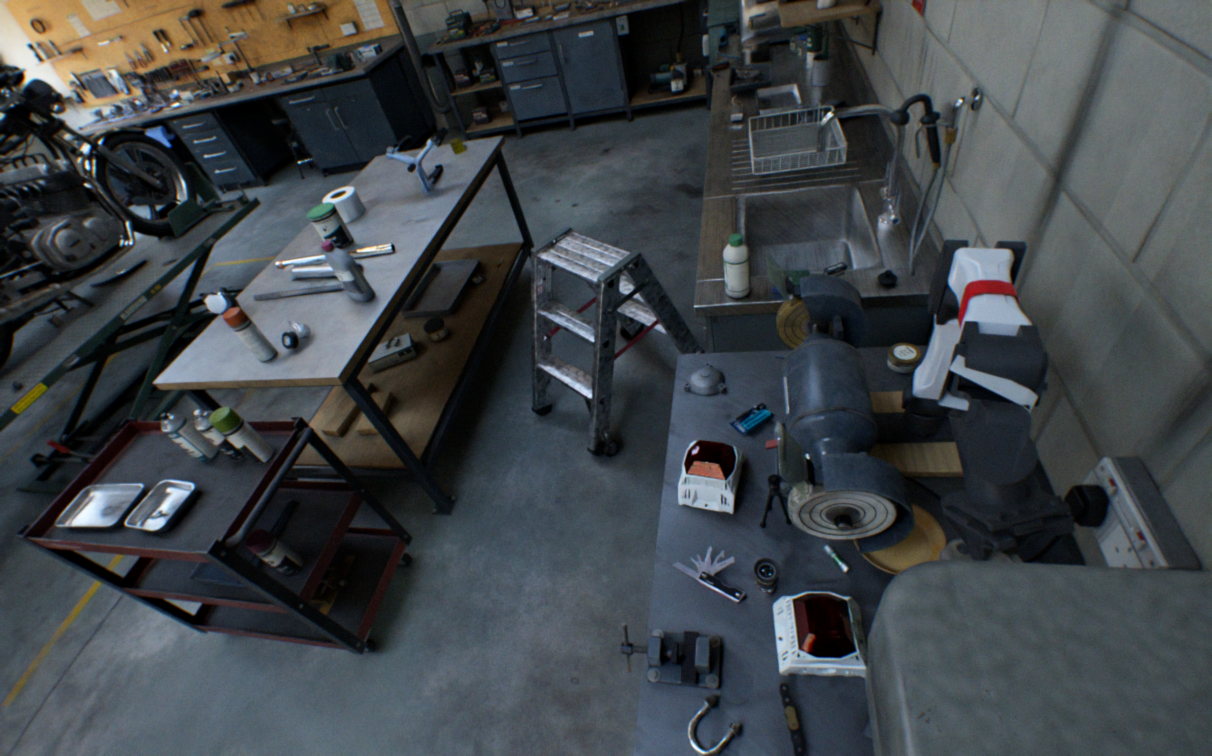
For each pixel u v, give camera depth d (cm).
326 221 223.3
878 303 140.6
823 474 76.5
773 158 201.1
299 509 187.3
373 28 526.9
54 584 250.2
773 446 106.7
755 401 123.5
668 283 312.4
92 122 595.6
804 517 83.4
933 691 19.4
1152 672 18.4
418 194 258.5
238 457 160.4
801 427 88.7
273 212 528.7
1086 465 77.9
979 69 110.3
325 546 168.7
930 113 125.3
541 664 180.7
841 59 255.0
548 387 253.5
